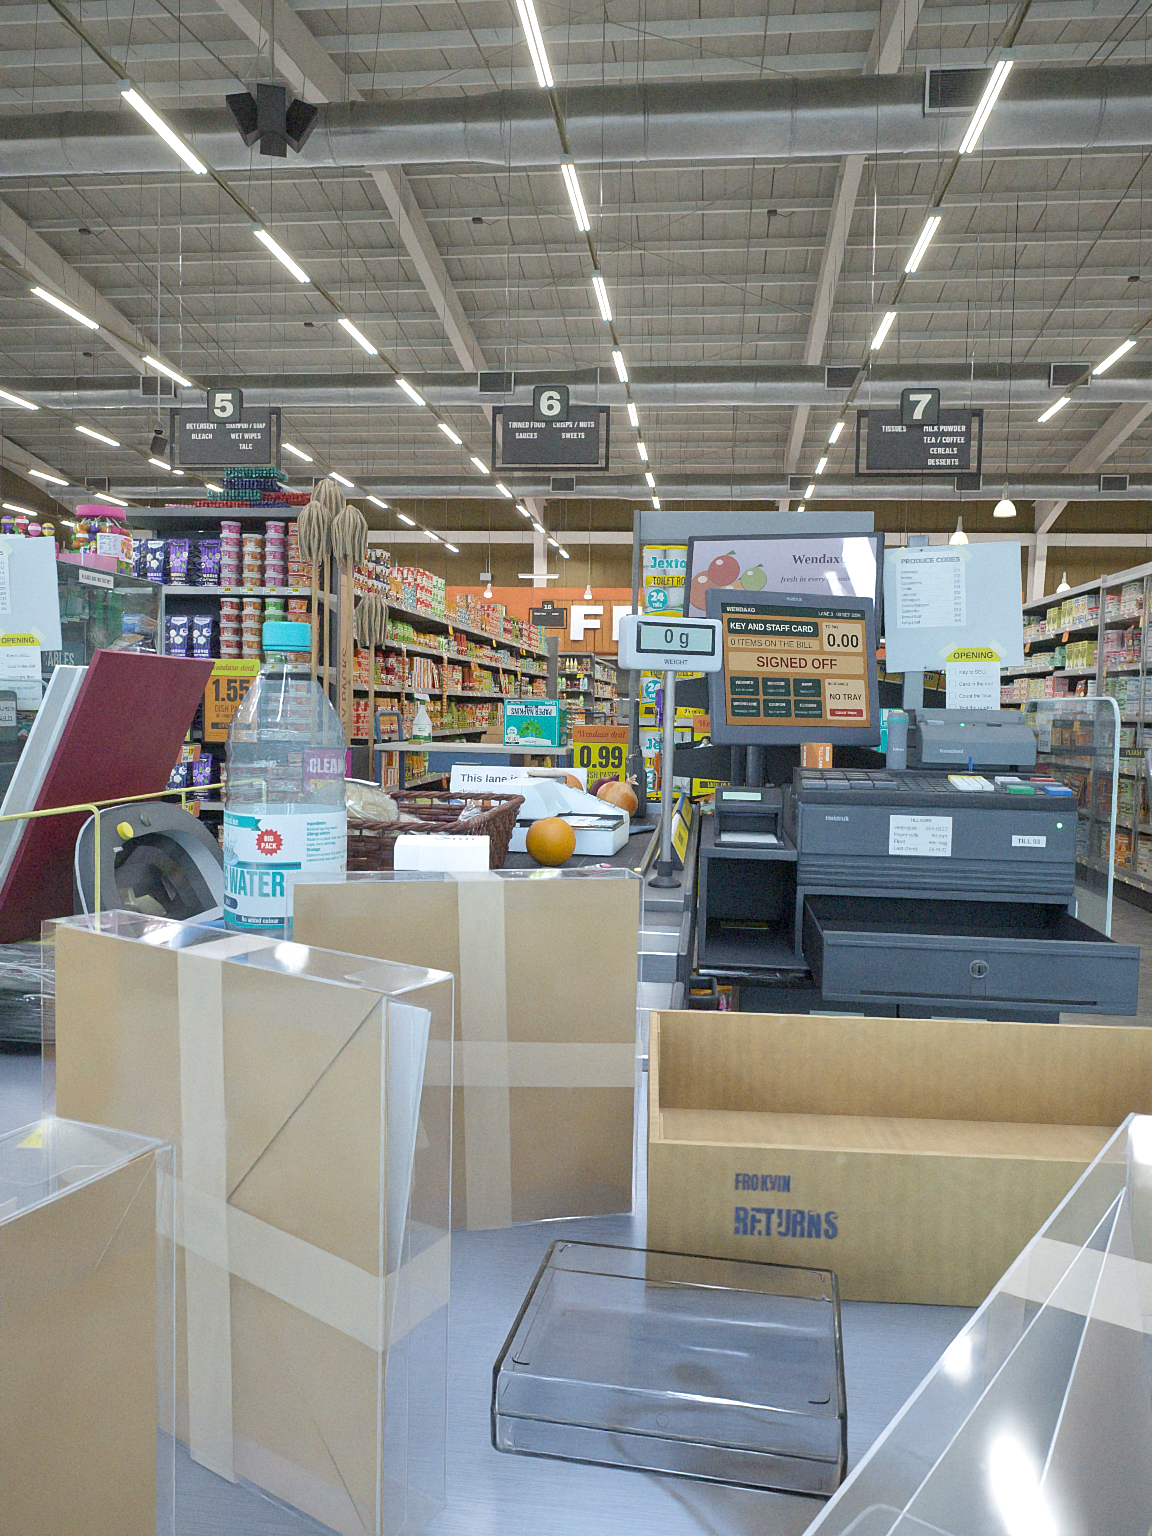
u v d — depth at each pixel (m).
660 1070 0.642
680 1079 0.642
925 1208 0.440
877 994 1.509
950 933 1.833
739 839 1.828
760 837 1.863
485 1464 0.344
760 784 2.181
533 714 5.929
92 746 0.974
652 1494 0.333
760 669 2.094
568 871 1.510
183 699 1.102
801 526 5.461
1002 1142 0.602
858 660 2.163
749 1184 0.444
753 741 2.076
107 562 2.967
